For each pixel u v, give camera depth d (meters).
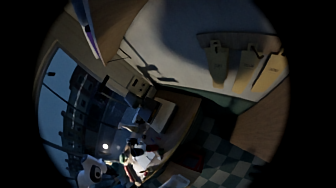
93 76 0.463
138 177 0.341
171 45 0.262
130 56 0.525
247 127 0.145
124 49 0.444
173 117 0.617
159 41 0.266
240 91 0.173
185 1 0.056
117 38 0.228
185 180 0.230
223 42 0.105
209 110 0.774
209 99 0.523
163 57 0.372
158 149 0.471
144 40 0.291
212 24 0.086
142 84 0.679
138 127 0.820
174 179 0.253
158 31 0.210
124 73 0.695
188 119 0.529
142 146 0.627
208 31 0.117
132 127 0.744
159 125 0.583
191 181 0.198
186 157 0.716
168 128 0.594
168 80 0.635
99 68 0.477
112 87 0.653
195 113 0.518
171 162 0.465
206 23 0.095
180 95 0.706
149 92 0.901
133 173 0.402
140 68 0.686
